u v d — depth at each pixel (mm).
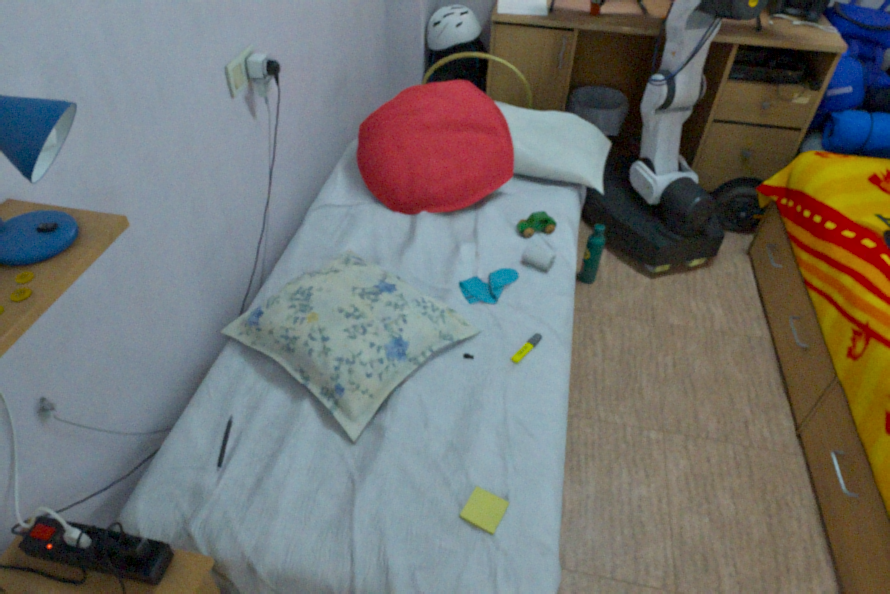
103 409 1249
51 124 709
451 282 1705
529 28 2556
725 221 2672
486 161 1939
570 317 1687
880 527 1431
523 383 1475
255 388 1447
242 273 1770
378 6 2665
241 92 1607
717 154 2759
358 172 2161
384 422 1362
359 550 1162
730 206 2626
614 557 1618
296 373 1429
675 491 1764
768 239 2372
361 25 2479
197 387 1613
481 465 1303
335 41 2220
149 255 1323
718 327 2262
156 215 1326
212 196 1542
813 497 1760
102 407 1245
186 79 1359
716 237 2393
